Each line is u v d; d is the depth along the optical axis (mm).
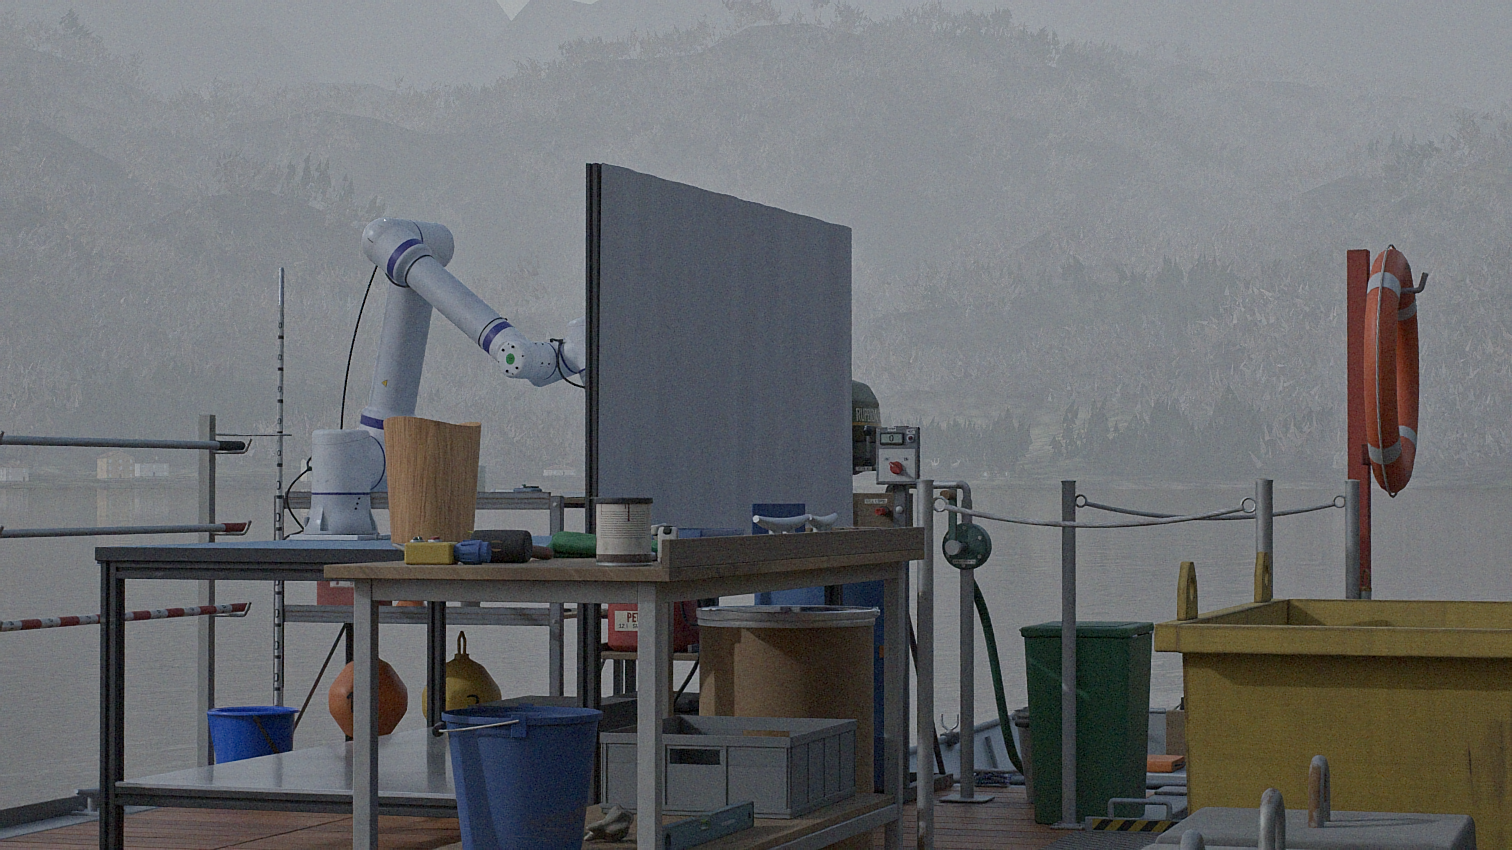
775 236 8136
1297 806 5422
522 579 5420
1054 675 8578
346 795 7195
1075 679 8507
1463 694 5305
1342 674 5364
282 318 9672
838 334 8657
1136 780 8683
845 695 7093
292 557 7242
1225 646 5369
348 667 9984
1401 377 9074
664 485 7375
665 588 5440
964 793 9231
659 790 5394
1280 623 6508
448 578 5464
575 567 5392
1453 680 5306
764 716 7049
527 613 9566
